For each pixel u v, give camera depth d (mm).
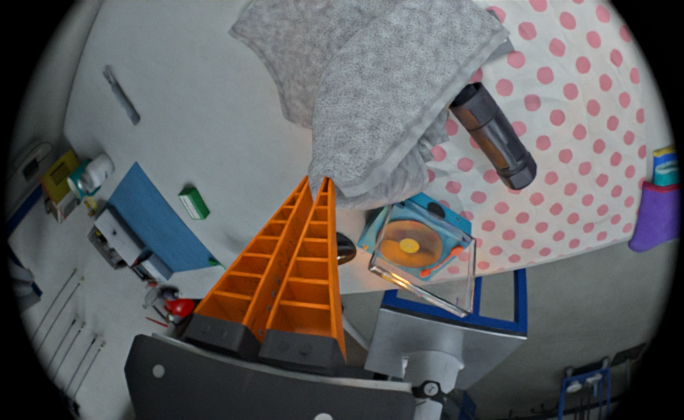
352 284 572
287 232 155
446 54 225
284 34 295
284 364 102
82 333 881
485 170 338
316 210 166
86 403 744
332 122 203
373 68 220
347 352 2904
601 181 278
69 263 920
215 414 81
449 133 327
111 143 563
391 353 828
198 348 114
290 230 159
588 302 1468
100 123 532
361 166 183
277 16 275
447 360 729
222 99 395
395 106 212
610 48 181
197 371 94
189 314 1395
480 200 367
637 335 1472
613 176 266
